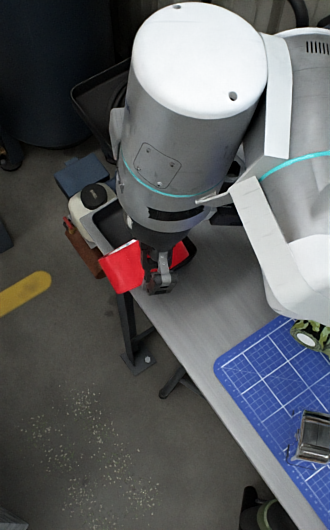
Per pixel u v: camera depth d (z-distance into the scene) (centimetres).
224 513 163.3
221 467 168.0
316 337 88.8
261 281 98.4
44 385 176.7
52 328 183.7
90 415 173.4
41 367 178.8
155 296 97.2
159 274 63.8
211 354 93.4
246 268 99.3
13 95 164.1
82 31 150.0
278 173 42.7
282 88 42.3
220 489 165.7
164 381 177.5
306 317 43.1
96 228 102.0
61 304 186.8
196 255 100.2
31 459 168.4
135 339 167.8
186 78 40.3
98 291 188.6
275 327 95.0
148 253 66.2
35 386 176.5
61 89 162.6
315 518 84.2
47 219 198.6
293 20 122.8
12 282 189.5
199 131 42.2
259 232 42.5
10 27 140.9
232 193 44.9
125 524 162.0
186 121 41.3
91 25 151.5
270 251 41.5
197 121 41.1
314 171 41.3
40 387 176.4
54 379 177.4
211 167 47.2
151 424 172.5
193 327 95.2
